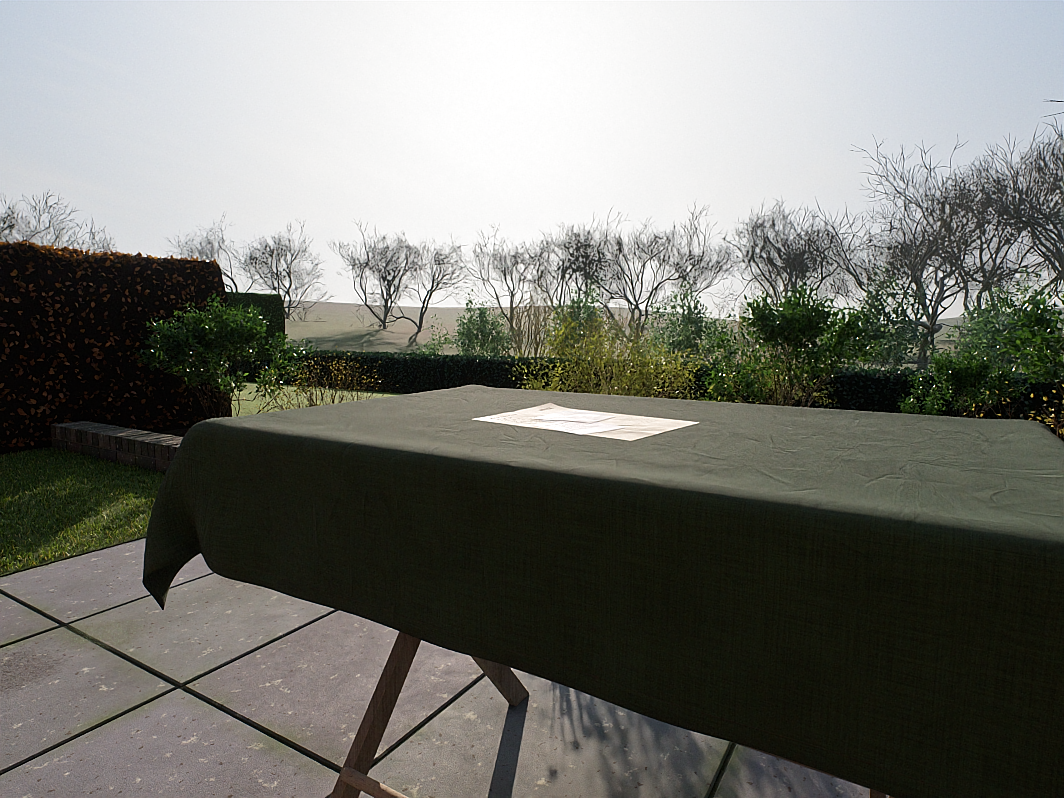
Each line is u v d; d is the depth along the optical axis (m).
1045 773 0.444
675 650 0.581
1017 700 0.449
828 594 0.507
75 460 4.096
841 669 0.508
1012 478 0.627
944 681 0.472
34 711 1.435
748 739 0.554
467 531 0.697
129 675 1.584
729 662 0.554
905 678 0.486
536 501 0.641
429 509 0.722
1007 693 0.452
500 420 1.003
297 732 1.364
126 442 3.930
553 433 0.886
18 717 1.413
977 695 0.462
